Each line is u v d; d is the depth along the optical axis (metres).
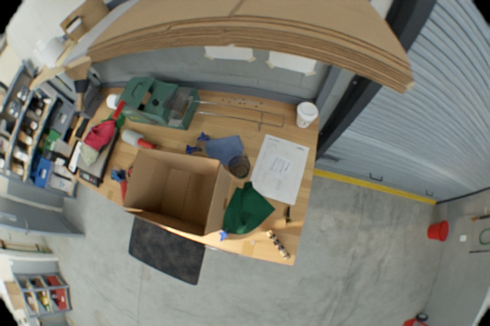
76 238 1.535
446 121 0.429
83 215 1.636
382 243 1.391
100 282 1.362
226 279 1.413
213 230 0.571
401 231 1.397
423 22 0.166
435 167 0.790
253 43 0.163
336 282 1.328
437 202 1.381
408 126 0.629
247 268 1.439
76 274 1.361
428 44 0.227
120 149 0.850
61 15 0.251
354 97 0.637
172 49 0.669
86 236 1.549
